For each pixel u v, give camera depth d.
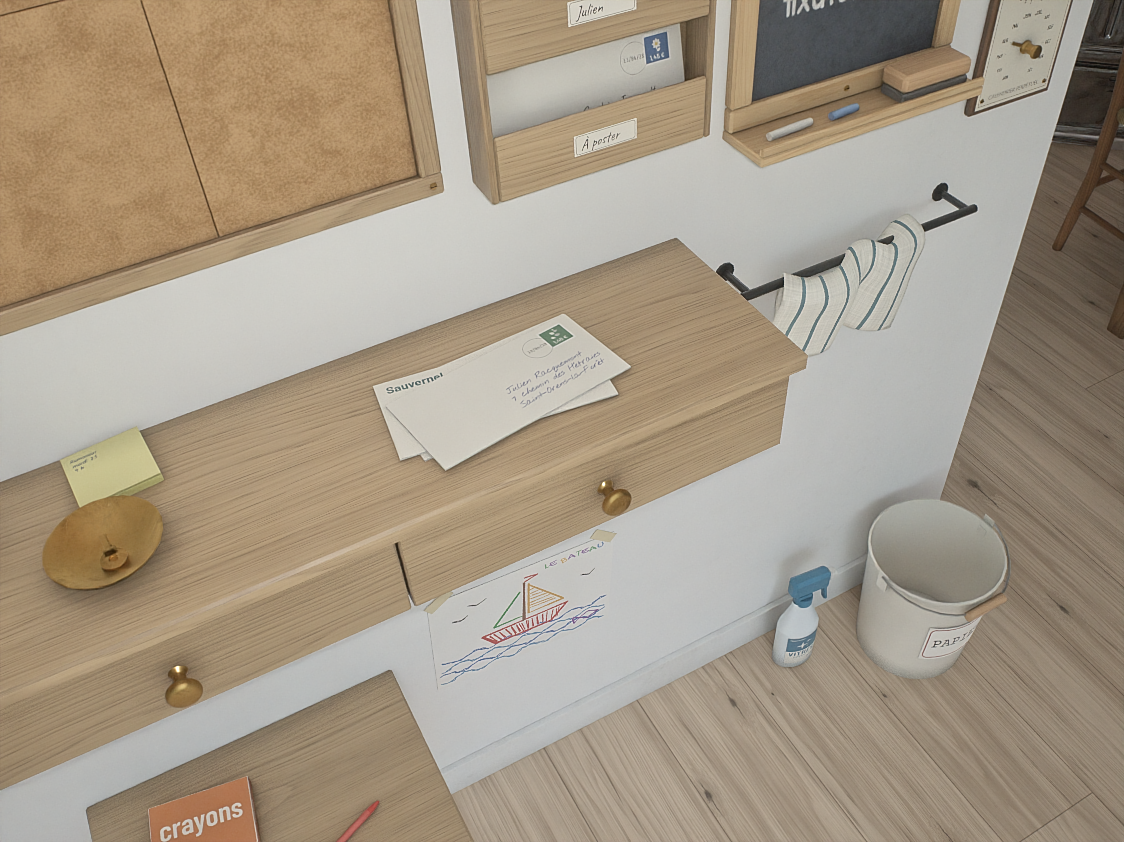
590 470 0.982
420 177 0.952
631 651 1.745
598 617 1.620
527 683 1.644
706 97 1.013
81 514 0.888
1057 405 2.333
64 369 0.911
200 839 1.247
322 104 0.866
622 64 0.980
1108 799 1.662
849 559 1.937
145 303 0.911
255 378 1.020
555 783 1.735
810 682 1.852
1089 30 2.895
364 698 1.402
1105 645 1.873
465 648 1.493
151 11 0.754
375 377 1.027
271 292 0.968
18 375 0.893
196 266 0.893
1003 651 1.876
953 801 1.676
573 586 1.530
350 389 1.016
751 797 1.700
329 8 0.818
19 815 1.251
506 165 0.948
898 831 1.645
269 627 0.899
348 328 1.038
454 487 0.915
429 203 0.992
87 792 1.287
